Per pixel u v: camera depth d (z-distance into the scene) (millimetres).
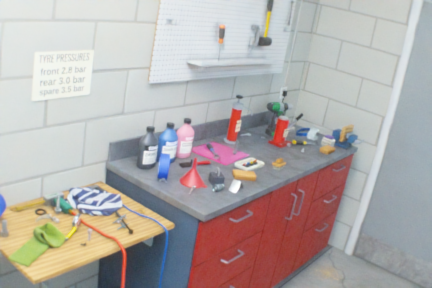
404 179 3345
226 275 2381
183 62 2508
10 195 1941
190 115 2752
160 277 2099
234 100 3057
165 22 2300
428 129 3180
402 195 3372
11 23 1684
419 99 3186
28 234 1778
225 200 2156
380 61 3314
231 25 2724
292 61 3496
